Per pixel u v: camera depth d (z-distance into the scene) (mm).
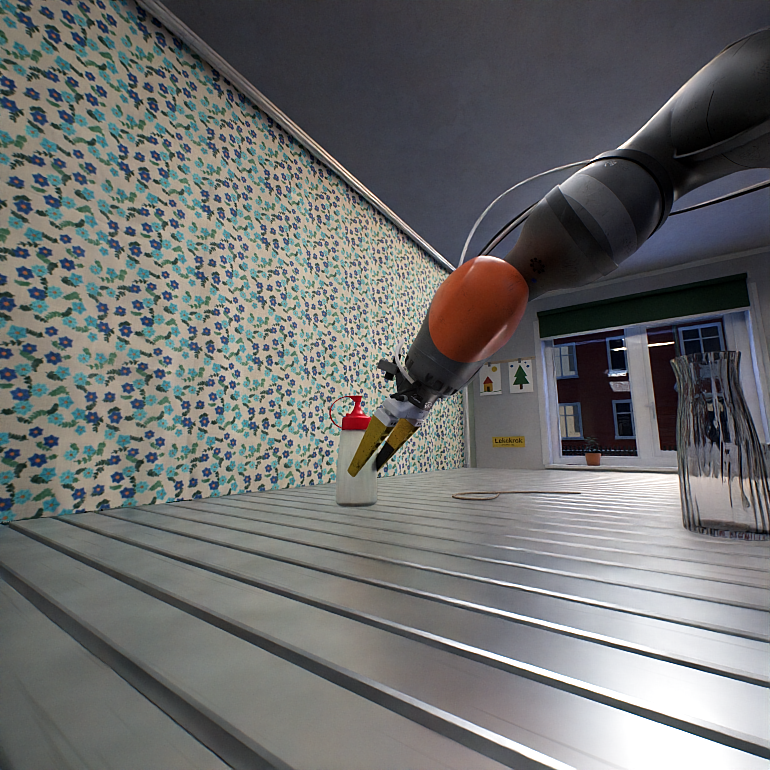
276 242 926
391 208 2211
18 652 180
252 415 832
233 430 786
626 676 161
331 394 1041
